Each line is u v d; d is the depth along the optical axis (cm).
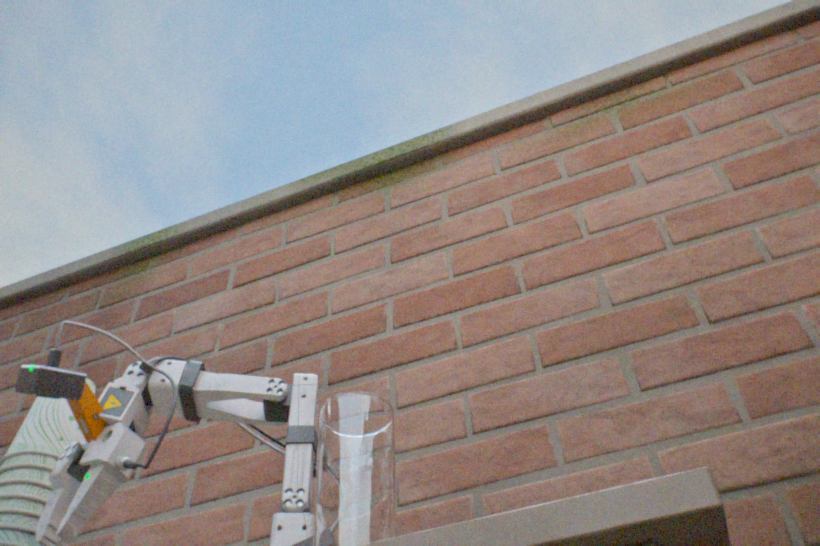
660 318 98.3
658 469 84.7
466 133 140.6
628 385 93.5
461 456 95.7
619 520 35.1
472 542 37.2
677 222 108.2
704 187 111.1
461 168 137.6
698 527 35.1
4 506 68.2
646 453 86.5
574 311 104.7
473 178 134.1
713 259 101.3
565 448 90.8
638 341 97.3
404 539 38.7
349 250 134.2
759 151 111.5
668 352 94.2
